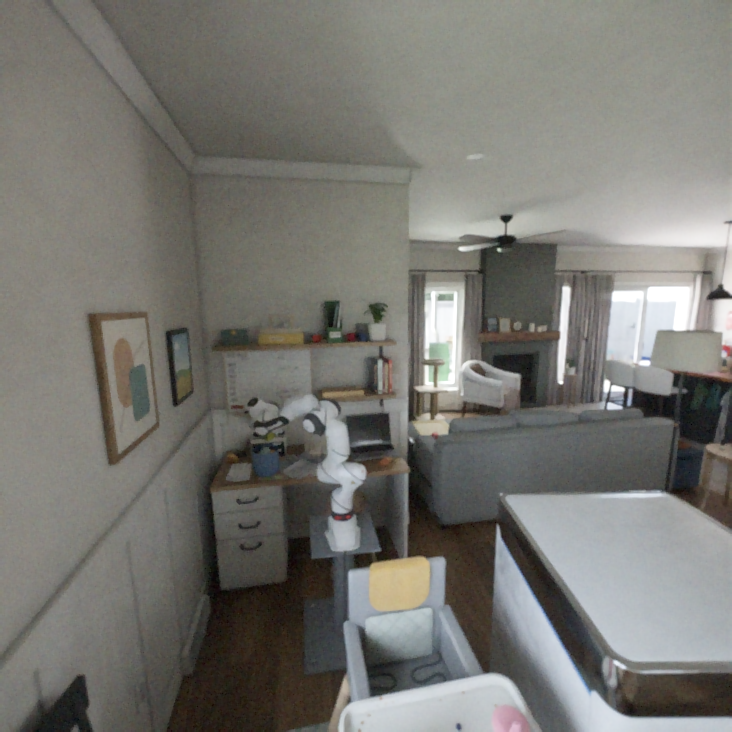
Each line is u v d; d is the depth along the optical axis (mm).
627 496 1465
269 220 2420
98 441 1150
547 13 1170
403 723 891
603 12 1169
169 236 1888
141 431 1417
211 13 1153
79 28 1115
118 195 1353
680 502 1421
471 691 963
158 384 1657
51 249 967
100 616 1119
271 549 2236
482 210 3654
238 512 2160
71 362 1031
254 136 1995
